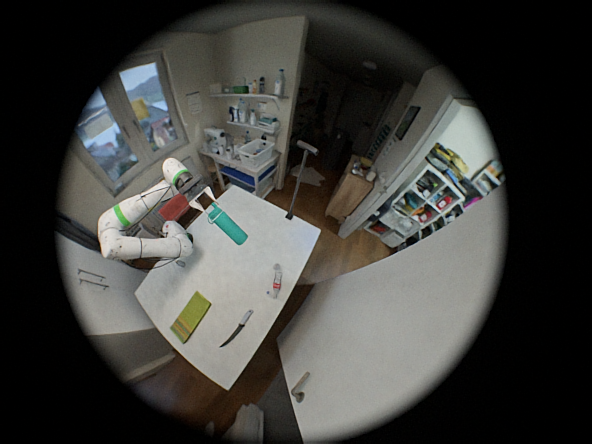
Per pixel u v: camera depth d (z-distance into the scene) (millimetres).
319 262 1666
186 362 771
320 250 1765
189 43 505
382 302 371
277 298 754
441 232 263
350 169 1393
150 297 592
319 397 213
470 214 160
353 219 1543
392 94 1546
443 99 280
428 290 215
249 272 828
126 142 734
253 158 1277
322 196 2372
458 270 150
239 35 590
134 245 354
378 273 524
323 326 621
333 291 879
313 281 1518
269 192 2274
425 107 494
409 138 733
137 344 373
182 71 719
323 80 2499
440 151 677
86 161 399
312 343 560
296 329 907
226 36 603
